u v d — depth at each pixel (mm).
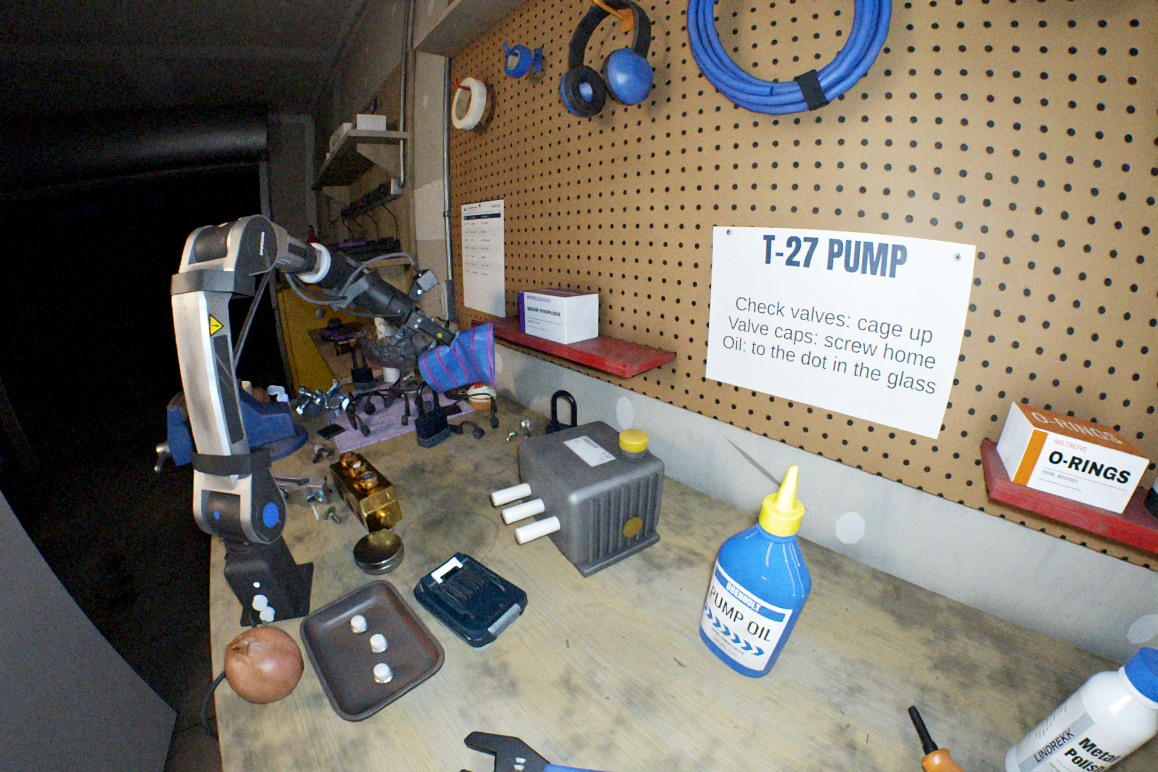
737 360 487
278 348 4906
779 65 343
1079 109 157
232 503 296
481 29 674
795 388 438
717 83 353
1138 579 175
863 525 422
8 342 3021
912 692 248
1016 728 176
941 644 286
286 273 442
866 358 369
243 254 290
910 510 376
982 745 176
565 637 356
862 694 261
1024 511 261
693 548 482
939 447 326
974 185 249
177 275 250
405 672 289
